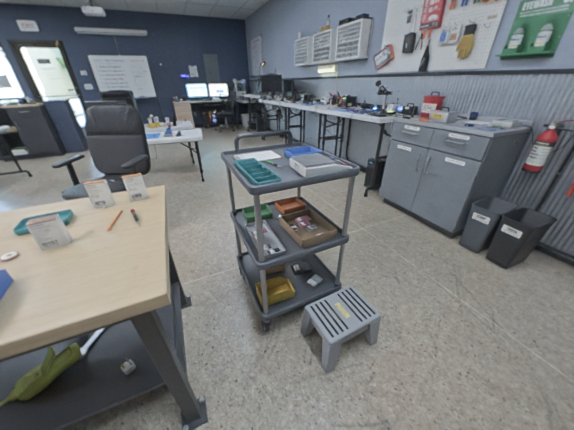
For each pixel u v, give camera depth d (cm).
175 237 206.6
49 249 70.7
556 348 116.2
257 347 119.8
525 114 174.2
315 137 448.3
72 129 458.6
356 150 352.5
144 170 198.9
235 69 690.3
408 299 144.9
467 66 201.0
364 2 283.2
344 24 298.7
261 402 98.8
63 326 48.1
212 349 119.1
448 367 109.8
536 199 179.0
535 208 180.9
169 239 204.0
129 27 554.3
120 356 95.0
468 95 205.6
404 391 101.6
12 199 280.5
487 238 174.0
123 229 80.2
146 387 85.1
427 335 124.1
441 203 194.9
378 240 199.2
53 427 74.6
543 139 159.0
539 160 164.0
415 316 134.3
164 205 95.7
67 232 73.7
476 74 195.3
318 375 107.9
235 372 109.4
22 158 433.7
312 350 118.1
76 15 508.9
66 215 88.6
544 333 123.4
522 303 140.6
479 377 105.7
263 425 92.0
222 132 643.4
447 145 180.1
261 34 569.0
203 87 658.6
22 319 49.3
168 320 109.6
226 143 525.3
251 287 132.6
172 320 109.6
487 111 195.3
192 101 628.6
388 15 256.7
